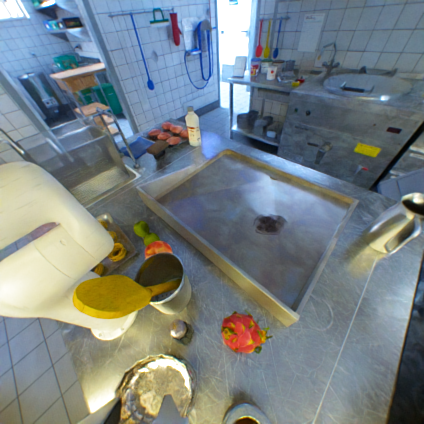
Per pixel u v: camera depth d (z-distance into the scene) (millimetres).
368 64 1811
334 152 1718
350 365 383
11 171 236
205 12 2782
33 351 1227
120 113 4176
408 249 541
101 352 431
